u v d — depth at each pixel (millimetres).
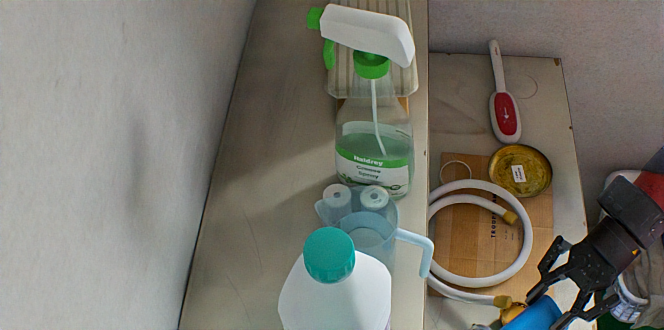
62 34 440
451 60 1417
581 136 1624
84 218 488
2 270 374
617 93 1487
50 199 435
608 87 1475
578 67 1438
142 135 600
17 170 391
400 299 706
